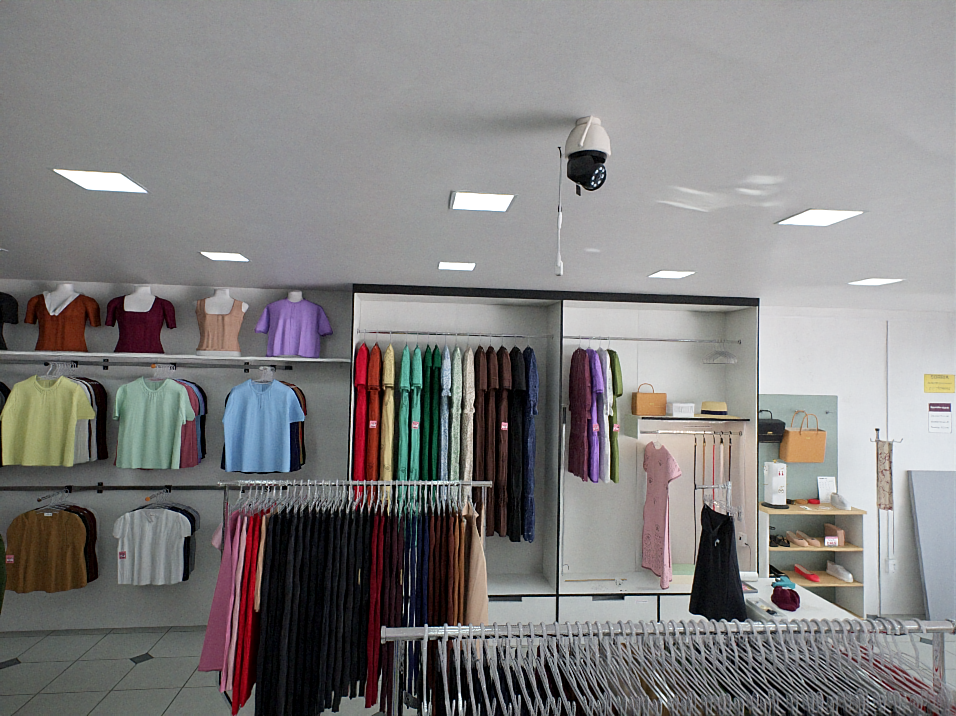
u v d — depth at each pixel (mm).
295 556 2703
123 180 2025
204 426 4498
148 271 3945
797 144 1597
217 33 1130
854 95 1323
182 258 3446
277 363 4628
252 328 4618
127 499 4491
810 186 1937
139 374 4526
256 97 1388
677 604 4395
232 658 2578
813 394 5054
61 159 1845
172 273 4004
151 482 4512
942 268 3271
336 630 2653
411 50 1170
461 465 4385
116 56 1226
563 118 1460
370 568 2858
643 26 1076
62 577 4173
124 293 4534
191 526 4311
